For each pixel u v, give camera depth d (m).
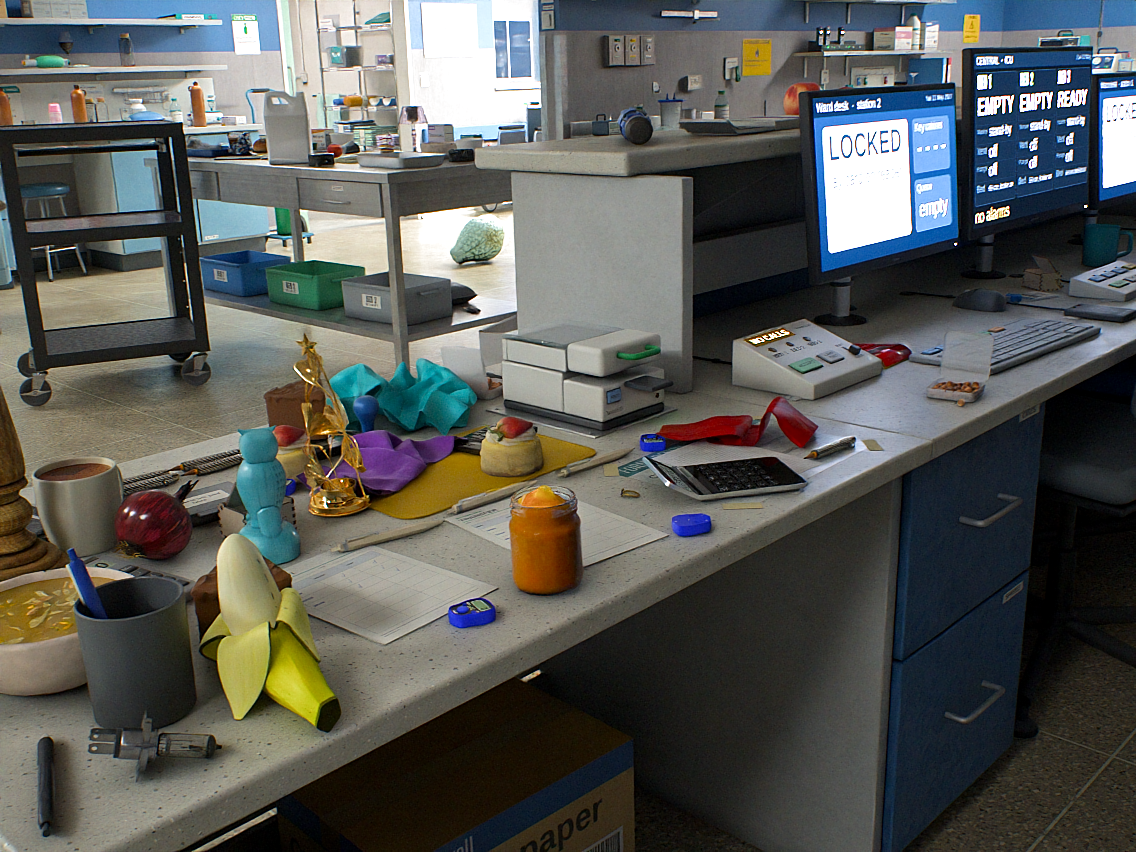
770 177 2.458
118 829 0.800
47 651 0.930
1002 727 2.029
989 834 1.947
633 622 2.004
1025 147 2.531
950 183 2.308
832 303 2.282
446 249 8.490
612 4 6.195
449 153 4.634
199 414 4.507
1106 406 2.429
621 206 1.804
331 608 1.118
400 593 1.145
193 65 8.232
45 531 1.255
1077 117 2.711
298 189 4.691
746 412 1.711
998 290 2.545
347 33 11.185
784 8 7.295
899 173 2.164
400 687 0.974
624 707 2.070
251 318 6.266
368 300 4.736
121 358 4.749
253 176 4.877
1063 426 2.306
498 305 5.006
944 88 2.261
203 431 4.289
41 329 4.592
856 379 1.839
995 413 1.696
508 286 6.976
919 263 2.906
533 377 1.697
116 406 4.650
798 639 1.766
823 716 1.768
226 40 8.668
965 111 2.342
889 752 1.739
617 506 1.360
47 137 4.432
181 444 4.144
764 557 1.774
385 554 1.239
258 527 1.225
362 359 5.299
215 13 8.567
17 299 7.008
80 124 4.880
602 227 1.841
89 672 0.908
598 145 1.931
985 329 2.132
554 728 1.846
